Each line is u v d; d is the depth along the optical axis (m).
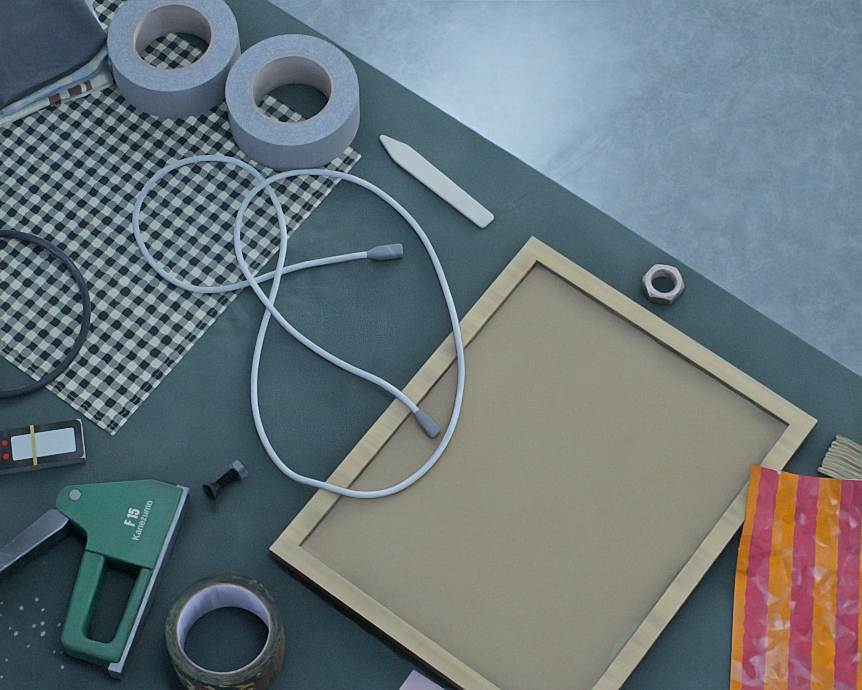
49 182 2.129
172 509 1.942
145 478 1.988
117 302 2.069
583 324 2.043
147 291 2.074
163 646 1.915
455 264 2.089
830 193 3.125
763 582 1.942
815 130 3.173
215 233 2.103
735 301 2.072
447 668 1.885
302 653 1.913
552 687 1.883
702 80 3.211
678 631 1.923
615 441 1.989
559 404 2.006
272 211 2.114
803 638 1.918
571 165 3.145
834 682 1.900
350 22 3.257
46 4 2.209
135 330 2.055
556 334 2.038
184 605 1.878
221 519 1.970
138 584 1.911
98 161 2.139
